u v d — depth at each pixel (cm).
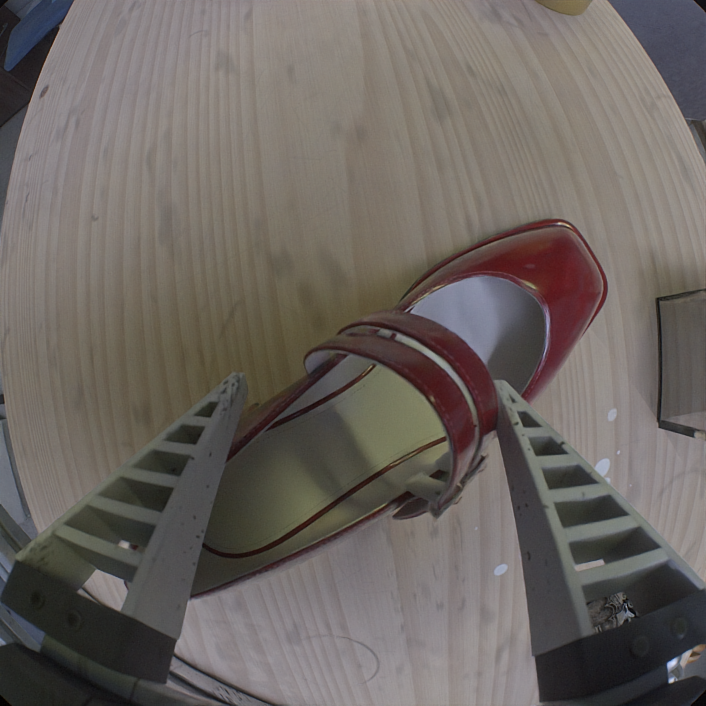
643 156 16.3
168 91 18.9
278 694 18.3
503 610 17.1
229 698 17.3
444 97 17.4
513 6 16.9
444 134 17.5
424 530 17.6
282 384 18.2
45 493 19.8
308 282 18.1
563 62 16.7
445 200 17.5
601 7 16.1
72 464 19.4
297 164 18.1
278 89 18.2
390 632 17.7
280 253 18.2
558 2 15.4
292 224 18.1
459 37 17.3
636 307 16.6
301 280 18.1
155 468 8.4
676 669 8.6
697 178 15.8
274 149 18.2
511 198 17.2
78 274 19.3
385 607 17.7
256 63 18.4
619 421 16.7
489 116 17.2
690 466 16.0
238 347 18.3
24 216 20.1
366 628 17.8
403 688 17.6
